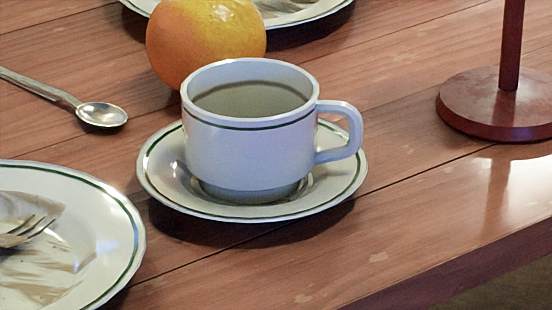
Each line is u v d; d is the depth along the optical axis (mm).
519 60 1034
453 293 917
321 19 1185
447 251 910
